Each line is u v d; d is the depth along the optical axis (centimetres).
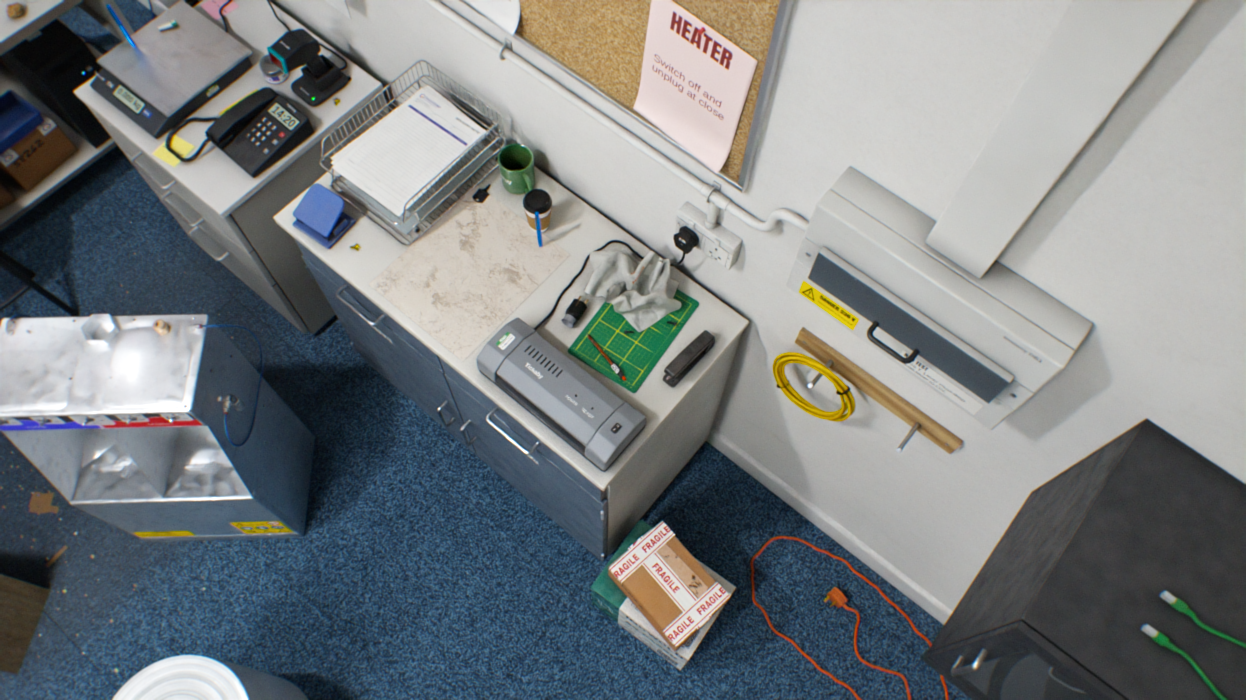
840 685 252.2
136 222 308.1
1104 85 99.3
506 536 266.9
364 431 279.2
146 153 229.7
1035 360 133.5
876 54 124.5
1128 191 113.3
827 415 200.2
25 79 284.3
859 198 141.9
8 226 306.0
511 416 199.5
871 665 253.9
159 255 303.0
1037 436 164.5
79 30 342.6
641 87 165.5
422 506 269.9
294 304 270.6
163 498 225.6
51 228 306.2
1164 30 90.5
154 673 201.7
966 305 134.9
